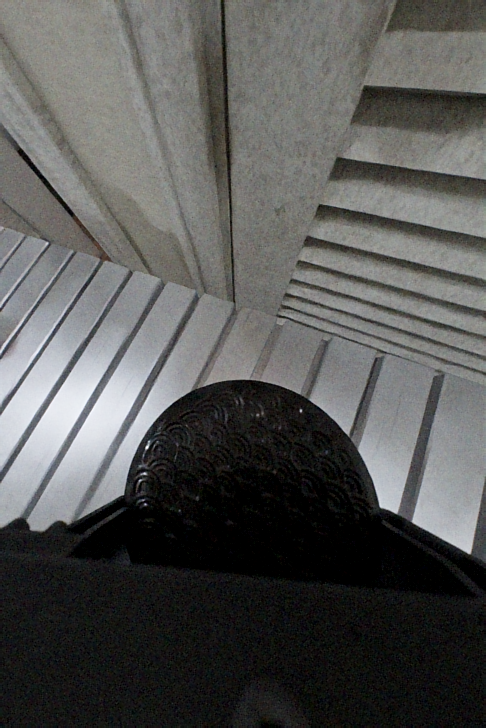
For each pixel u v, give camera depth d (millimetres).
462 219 155
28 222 903
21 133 247
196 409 62
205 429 60
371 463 139
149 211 286
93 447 168
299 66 121
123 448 164
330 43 110
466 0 93
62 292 216
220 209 233
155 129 171
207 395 64
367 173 160
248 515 53
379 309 274
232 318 195
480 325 227
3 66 183
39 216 937
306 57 118
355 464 54
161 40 128
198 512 55
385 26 100
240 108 149
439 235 175
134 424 168
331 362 161
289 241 230
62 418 178
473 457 133
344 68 115
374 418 146
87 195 289
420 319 261
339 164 163
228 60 131
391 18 103
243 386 64
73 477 164
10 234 252
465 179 142
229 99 148
